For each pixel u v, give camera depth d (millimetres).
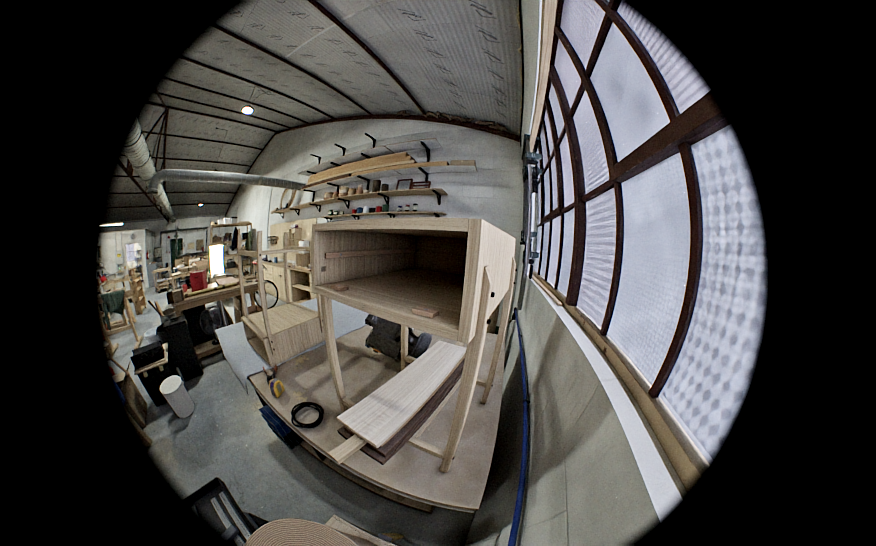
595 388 275
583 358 386
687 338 94
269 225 4683
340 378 568
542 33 206
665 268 181
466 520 486
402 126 2909
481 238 261
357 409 444
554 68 474
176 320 741
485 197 2697
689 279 102
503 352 1217
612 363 307
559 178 922
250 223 4835
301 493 468
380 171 2812
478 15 413
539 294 1122
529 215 1406
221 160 3474
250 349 813
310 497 469
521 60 813
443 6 369
